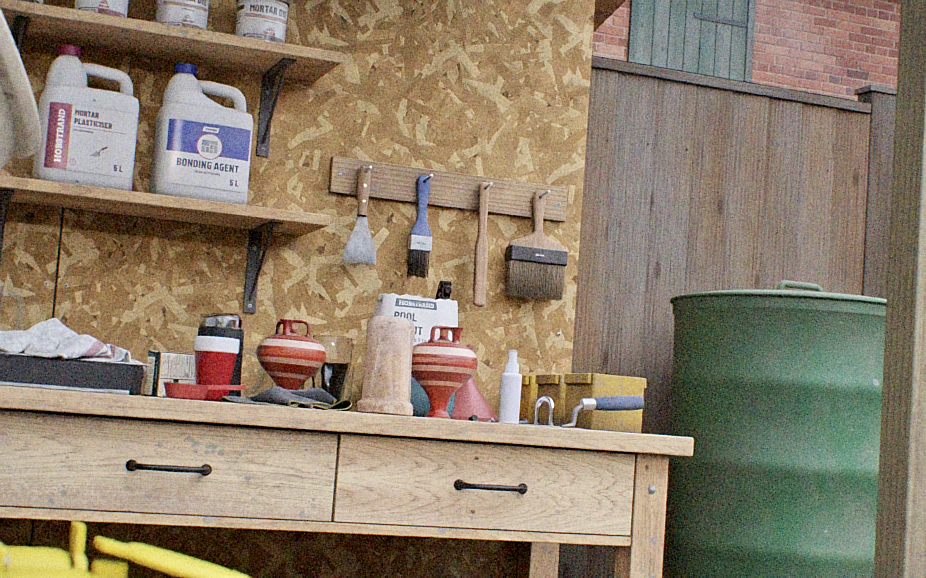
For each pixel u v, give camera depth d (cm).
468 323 346.3
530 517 286.3
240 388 273.2
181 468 258.9
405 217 342.3
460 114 348.5
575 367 371.1
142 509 260.6
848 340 320.0
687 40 1200.2
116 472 259.4
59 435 256.3
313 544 330.4
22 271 311.7
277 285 330.8
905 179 232.0
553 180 356.0
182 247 323.8
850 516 318.6
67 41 314.3
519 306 351.1
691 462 332.5
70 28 303.3
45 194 296.3
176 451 263.2
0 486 252.4
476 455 283.1
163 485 262.1
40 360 265.1
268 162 331.6
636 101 381.3
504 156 351.8
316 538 330.7
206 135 308.8
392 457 277.2
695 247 385.1
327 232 335.5
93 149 300.6
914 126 231.2
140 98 322.4
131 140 304.4
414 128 344.3
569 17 359.9
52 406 252.0
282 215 309.3
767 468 319.6
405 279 341.4
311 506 271.3
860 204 403.5
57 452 256.0
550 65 357.4
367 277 338.2
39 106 305.1
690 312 337.7
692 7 1203.5
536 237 348.5
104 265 317.7
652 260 380.6
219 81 328.7
